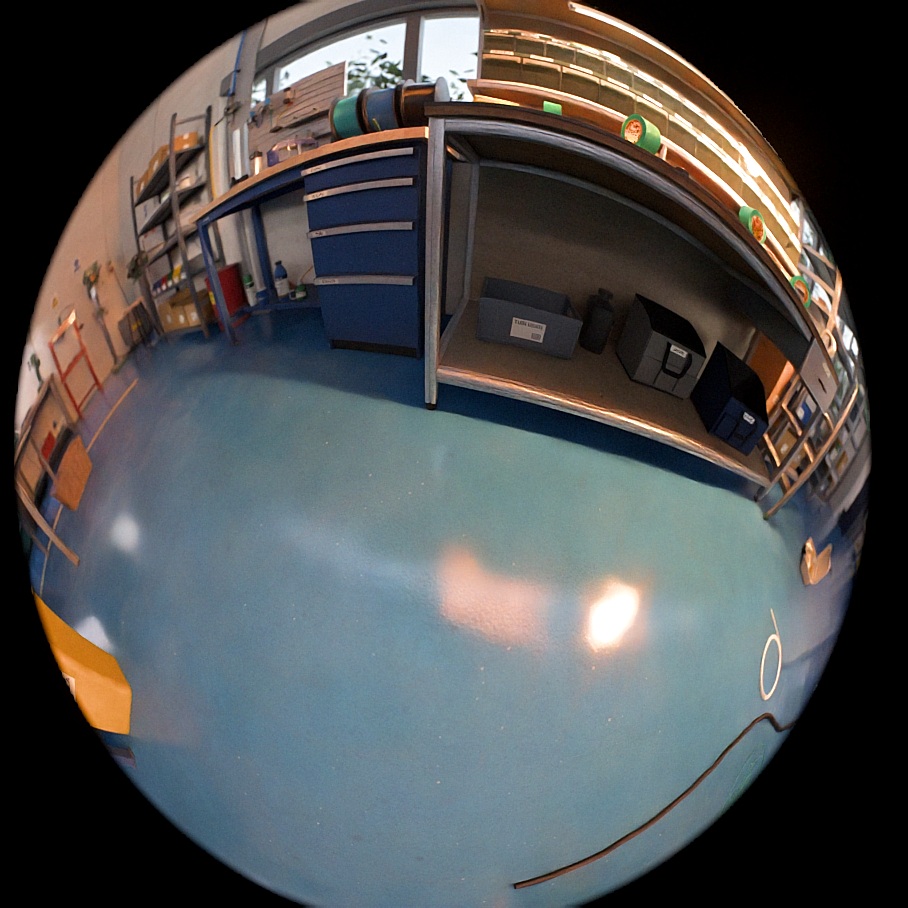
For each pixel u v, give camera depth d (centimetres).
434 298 68.5
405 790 29.7
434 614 56.6
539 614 56.5
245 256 135.2
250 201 97.8
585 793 24.8
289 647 47.7
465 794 29.4
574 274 105.3
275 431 89.2
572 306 92.8
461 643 52.6
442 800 28.3
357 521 70.2
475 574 62.9
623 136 26.2
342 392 103.3
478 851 17.1
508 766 33.6
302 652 47.6
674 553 63.6
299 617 52.7
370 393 103.2
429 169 43.3
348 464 81.7
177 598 46.3
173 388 110.3
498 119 30.8
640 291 97.0
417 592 59.7
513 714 41.9
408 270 88.4
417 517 72.0
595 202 76.7
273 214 115.3
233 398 101.5
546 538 69.1
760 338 68.1
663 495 77.9
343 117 57.5
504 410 100.1
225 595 51.7
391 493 76.2
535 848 15.4
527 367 90.7
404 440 88.7
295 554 62.6
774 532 59.9
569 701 42.3
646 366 85.1
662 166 23.1
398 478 79.5
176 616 42.9
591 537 69.0
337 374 111.1
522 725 40.0
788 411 53.5
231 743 26.7
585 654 49.2
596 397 83.3
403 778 31.7
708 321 86.6
